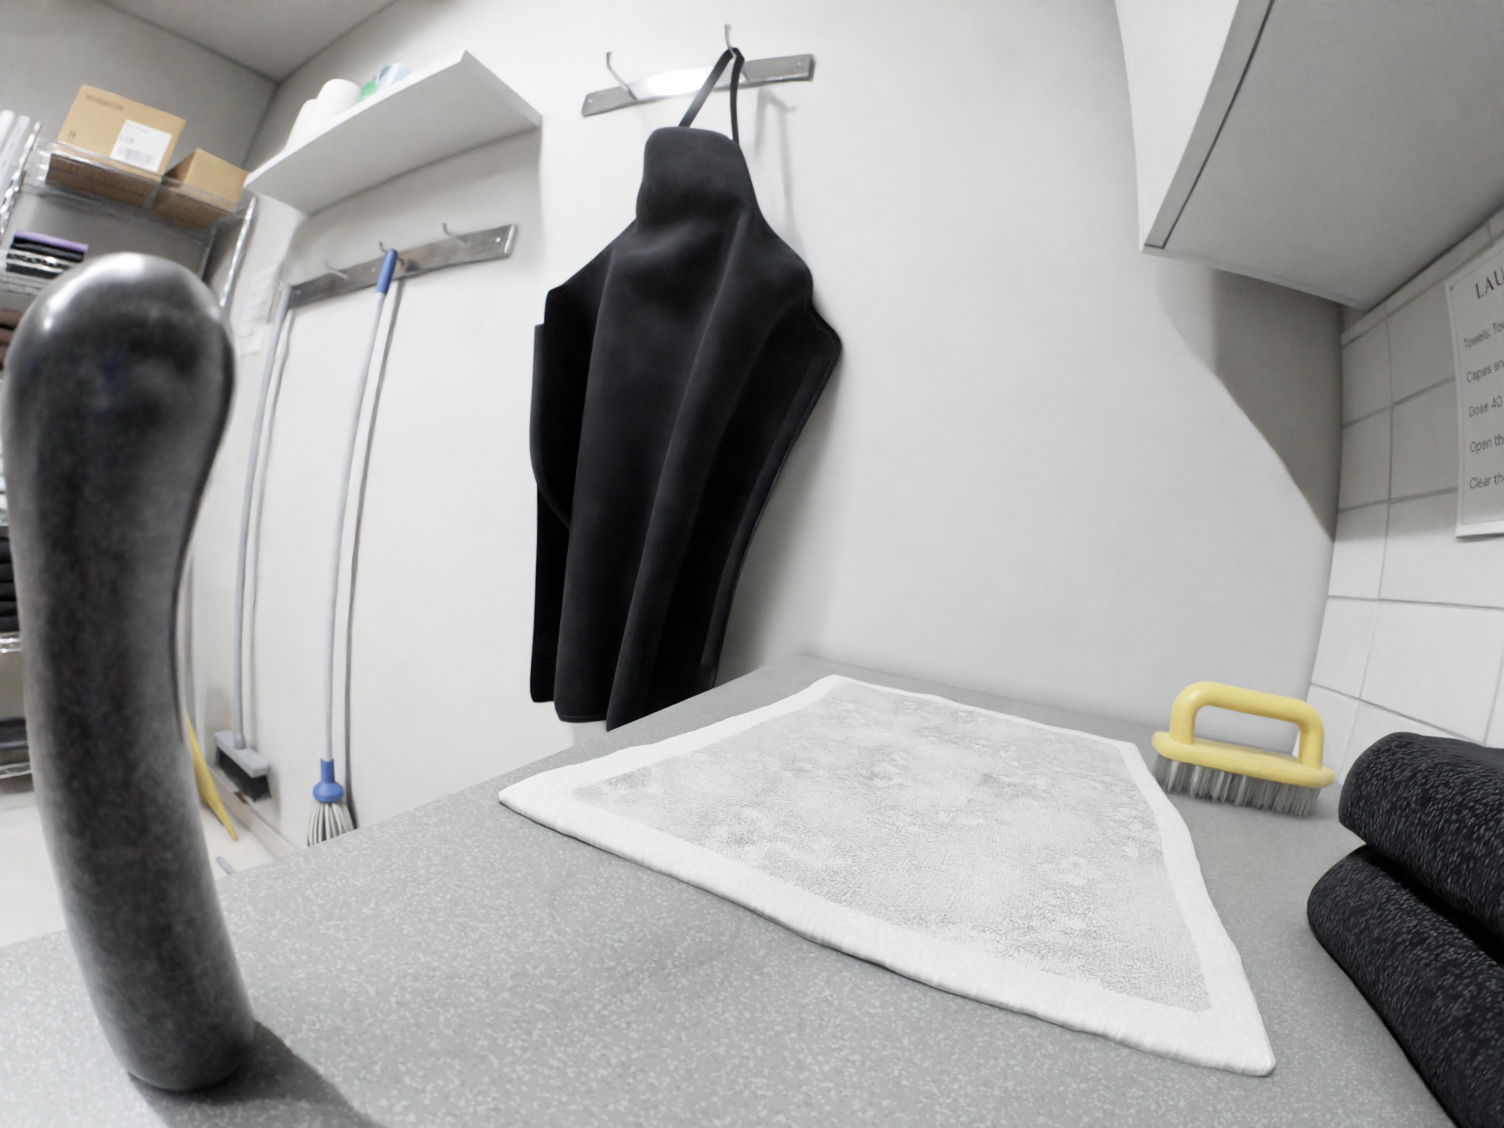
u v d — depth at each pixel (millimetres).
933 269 664
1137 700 599
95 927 56
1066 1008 143
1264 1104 92
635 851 214
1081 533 619
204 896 78
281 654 1202
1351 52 154
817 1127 106
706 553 759
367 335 972
